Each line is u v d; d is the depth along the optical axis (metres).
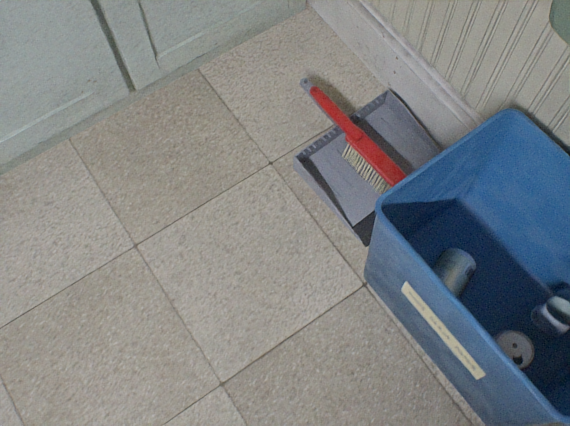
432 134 1.213
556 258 1.017
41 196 1.174
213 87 1.277
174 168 1.198
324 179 1.180
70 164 1.203
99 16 0.989
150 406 1.012
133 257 1.121
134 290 1.095
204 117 1.246
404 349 1.048
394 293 0.991
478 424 0.997
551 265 1.041
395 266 0.905
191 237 1.137
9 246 1.132
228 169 1.196
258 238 1.135
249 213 1.156
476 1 0.912
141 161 1.205
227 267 1.112
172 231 1.142
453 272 1.032
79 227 1.147
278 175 1.189
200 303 1.084
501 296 1.083
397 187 0.844
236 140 1.223
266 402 1.014
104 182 1.186
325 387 1.023
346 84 1.277
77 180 1.188
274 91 1.271
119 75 1.096
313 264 1.113
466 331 0.812
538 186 0.949
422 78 1.131
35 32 0.924
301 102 1.259
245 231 1.141
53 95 1.049
